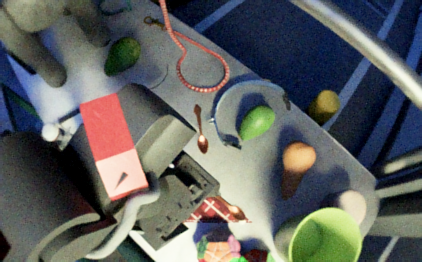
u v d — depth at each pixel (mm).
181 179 272
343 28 332
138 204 150
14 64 642
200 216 496
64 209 108
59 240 104
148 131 151
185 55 611
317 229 475
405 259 476
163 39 639
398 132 1119
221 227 488
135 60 578
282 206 499
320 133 548
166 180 268
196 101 578
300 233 474
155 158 174
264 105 517
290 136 547
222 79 596
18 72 630
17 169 107
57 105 586
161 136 169
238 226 488
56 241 103
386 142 1188
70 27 675
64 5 418
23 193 101
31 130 1430
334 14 332
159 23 644
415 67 1442
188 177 283
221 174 524
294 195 505
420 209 331
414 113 1054
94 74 611
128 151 148
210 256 406
